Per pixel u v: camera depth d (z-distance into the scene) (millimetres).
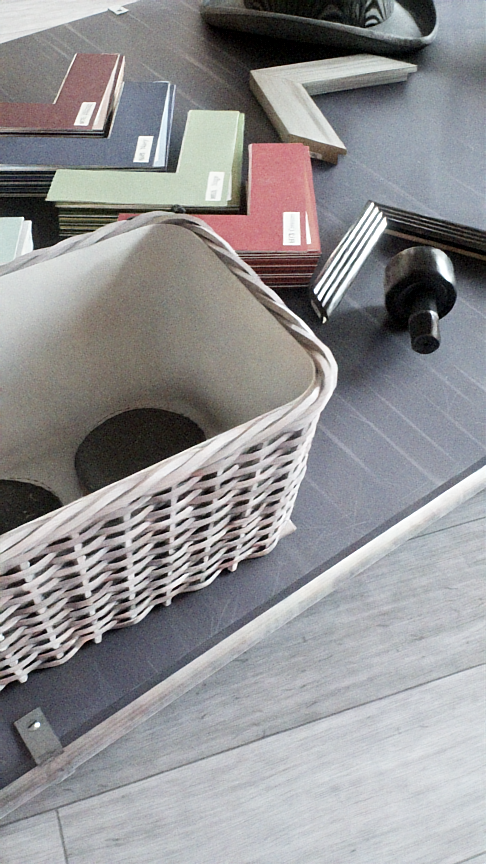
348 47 1040
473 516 931
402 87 1030
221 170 837
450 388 704
